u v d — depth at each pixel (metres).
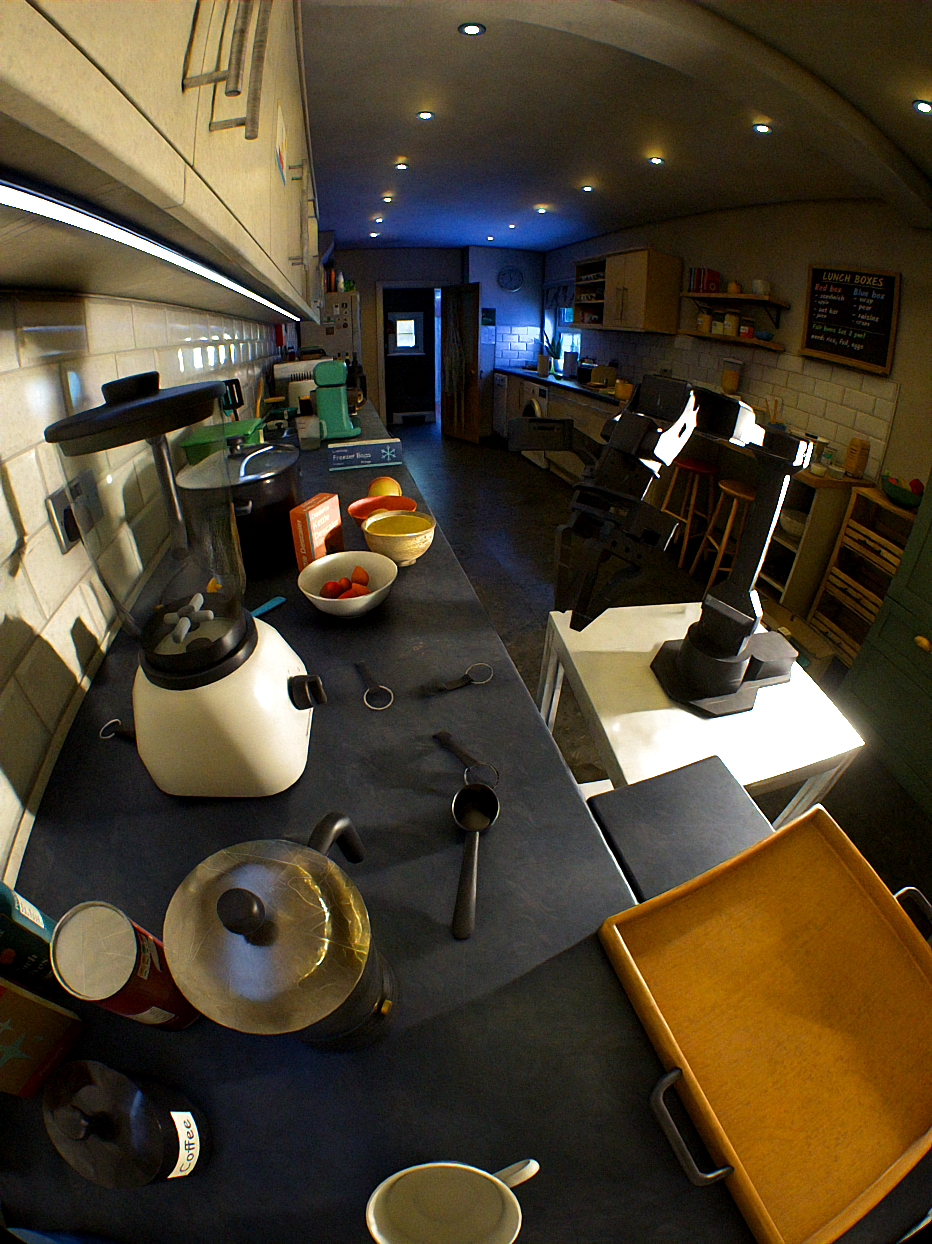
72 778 0.397
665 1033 0.208
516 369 5.166
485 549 2.946
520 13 0.486
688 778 0.439
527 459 4.837
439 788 0.439
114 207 0.224
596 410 3.332
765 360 2.247
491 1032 0.241
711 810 0.401
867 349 1.535
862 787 1.302
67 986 0.148
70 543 0.505
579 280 3.617
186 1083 0.172
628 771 0.606
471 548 2.956
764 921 0.285
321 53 0.734
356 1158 0.148
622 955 0.267
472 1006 0.260
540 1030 0.241
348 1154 0.150
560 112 1.231
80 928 0.187
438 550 0.881
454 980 0.278
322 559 0.721
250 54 0.236
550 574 2.682
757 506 0.607
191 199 0.220
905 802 1.192
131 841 0.349
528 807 0.420
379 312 4.827
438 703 0.541
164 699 0.350
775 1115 0.136
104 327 0.561
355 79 0.947
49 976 0.196
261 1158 0.134
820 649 1.722
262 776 0.389
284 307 1.530
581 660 0.815
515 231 3.656
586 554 0.345
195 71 0.141
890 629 1.350
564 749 1.600
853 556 1.954
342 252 4.313
